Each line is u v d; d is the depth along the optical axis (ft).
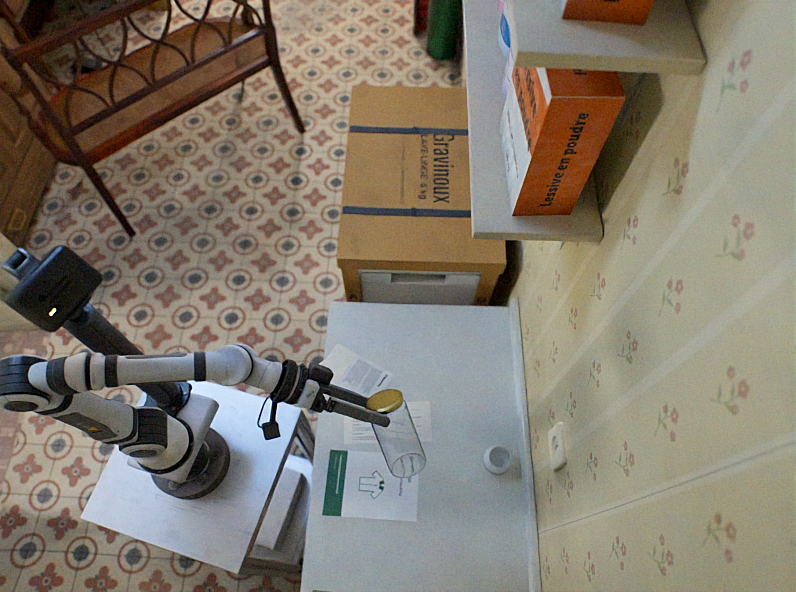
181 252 8.472
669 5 1.951
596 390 2.806
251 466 4.171
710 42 1.809
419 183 4.841
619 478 2.479
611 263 2.661
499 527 3.991
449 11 9.554
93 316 2.669
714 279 1.771
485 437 4.290
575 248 3.216
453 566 3.870
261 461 4.188
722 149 1.735
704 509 1.768
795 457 1.363
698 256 1.874
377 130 5.121
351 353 4.604
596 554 2.713
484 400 4.427
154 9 11.176
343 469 4.162
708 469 1.759
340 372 4.525
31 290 2.141
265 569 4.640
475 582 3.823
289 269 8.347
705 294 1.823
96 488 4.083
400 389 4.464
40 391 2.383
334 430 4.307
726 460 1.661
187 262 8.390
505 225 2.778
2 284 6.889
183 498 3.997
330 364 4.556
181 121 9.734
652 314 2.212
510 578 3.835
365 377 4.503
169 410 3.722
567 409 3.269
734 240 1.663
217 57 7.729
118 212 8.261
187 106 8.082
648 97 2.291
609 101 2.141
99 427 2.889
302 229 8.688
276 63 8.564
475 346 4.644
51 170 9.221
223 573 6.427
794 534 1.362
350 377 4.503
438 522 4.004
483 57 3.350
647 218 2.283
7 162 7.758
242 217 8.784
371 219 4.660
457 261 4.472
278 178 9.154
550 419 3.620
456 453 4.232
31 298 2.142
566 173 2.521
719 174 1.751
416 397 4.434
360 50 10.614
